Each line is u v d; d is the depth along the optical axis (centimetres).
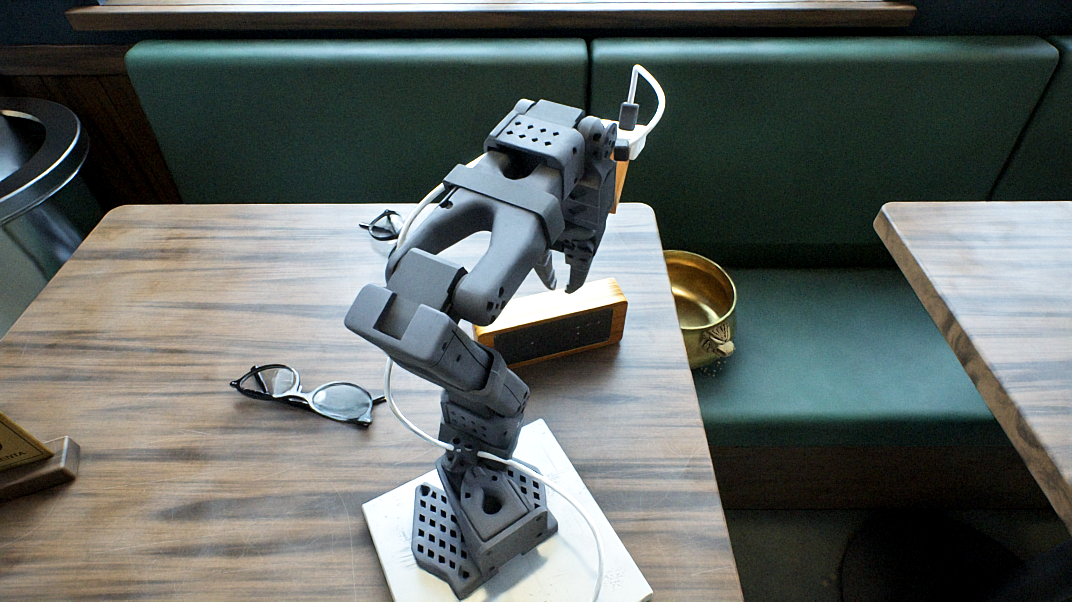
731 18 84.8
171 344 56.8
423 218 70.5
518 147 31.4
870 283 103.1
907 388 87.3
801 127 88.9
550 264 46.1
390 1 86.6
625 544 43.1
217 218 70.7
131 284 62.7
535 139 31.8
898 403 85.5
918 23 88.2
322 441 49.3
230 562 42.4
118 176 108.5
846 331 95.3
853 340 93.9
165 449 48.8
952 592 103.7
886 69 83.6
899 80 84.5
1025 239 67.2
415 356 24.8
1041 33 89.3
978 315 59.0
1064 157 91.8
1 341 57.2
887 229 70.5
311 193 95.8
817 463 97.0
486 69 83.6
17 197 75.1
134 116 99.4
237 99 86.3
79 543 43.4
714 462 96.8
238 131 89.3
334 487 46.4
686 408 51.4
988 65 83.2
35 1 85.8
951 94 85.8
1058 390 52.5
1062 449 48.4
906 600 105.9
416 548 40.2
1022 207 71.5
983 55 82.9
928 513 118.8
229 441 49.3
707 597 40.5
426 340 25.0
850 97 86.0
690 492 45.9
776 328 95.8
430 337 25.0
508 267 26.9
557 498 44.4
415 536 40.8
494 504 39.0
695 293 97.9
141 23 85.3
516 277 27.8
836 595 109.3
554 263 64.7
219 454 48.5
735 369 89.9
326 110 87.3
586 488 45.0
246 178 94.2
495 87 85.2
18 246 77.4
